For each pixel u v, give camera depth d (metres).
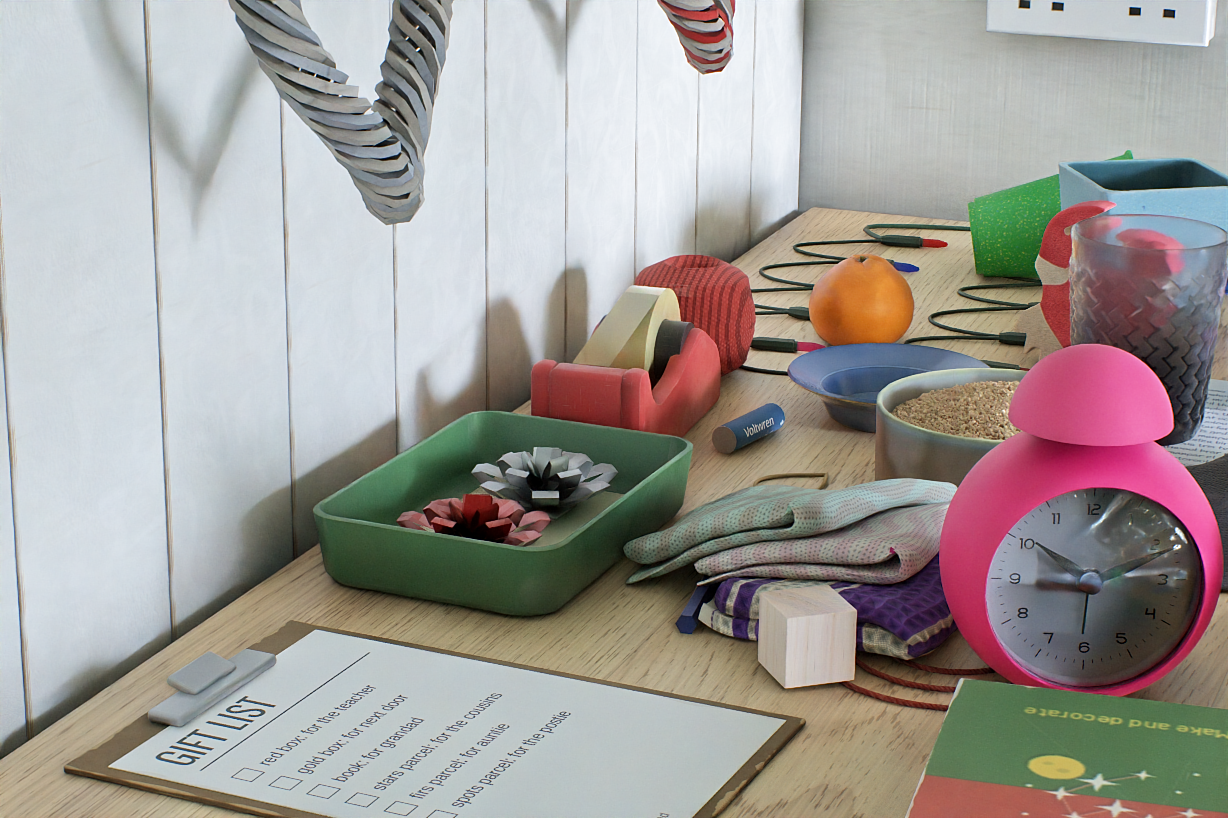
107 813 0.940
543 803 0.943
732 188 1.737
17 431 0.988
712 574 1.132
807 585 1.095
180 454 1.104
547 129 1.431
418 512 1.227
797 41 1.830
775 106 1.802
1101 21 1.728
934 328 1.564
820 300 1.507
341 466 1.246
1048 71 1.788
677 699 1.032
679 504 1.235
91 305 1.026
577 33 1.455
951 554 1.031
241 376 1.145
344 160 1.045
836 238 1.779
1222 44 1.740
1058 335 1.479
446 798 0.946
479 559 1.112
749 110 1.750
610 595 1.146
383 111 1.072
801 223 1.820
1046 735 0.958
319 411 1.218
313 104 1.009
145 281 1.061
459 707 1.023
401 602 1.136
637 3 1.538
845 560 1.101
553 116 1.437
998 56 1.798
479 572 1.115
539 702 1.028
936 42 1.812
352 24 1.203
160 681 1.053
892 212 1.858
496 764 0.974
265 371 1.165
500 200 1.384
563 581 1.117
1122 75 1.770
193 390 1.107
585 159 1.488
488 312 1.387
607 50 1.500
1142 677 1.027
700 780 0.962
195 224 1.093
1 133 0.956
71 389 1.020
